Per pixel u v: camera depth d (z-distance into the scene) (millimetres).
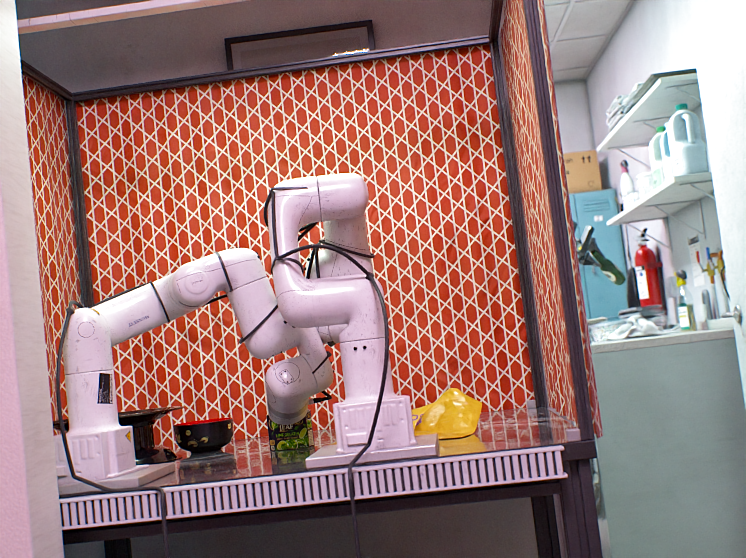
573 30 5278
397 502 1472
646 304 4982
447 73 2350
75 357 1596
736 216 3271
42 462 1409
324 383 1728
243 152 2382
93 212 2402
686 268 4562
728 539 3508
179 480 1545
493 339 2298
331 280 1578
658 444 3544
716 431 3538
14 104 1464
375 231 2336
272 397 1714
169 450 1983
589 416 1446
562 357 1832
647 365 3567
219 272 1687
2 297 1365
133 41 2624
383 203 2345
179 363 2364
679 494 3528
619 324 4349
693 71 3683
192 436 2030
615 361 3573
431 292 2317
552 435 1574
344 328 1747
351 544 2499
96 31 2631
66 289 2291
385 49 2339
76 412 1592
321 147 2370
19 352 1374
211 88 2405
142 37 2624
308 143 2373
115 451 1560
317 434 2204
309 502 1443
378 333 1567
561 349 1833
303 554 2503
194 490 1461
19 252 1416
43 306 2139
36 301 1459
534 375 2256
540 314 2197
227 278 1688
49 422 1454
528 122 1966
